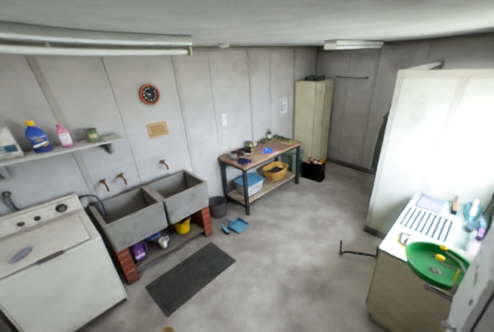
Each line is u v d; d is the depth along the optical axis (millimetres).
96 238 2018
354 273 2657
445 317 1696
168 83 2759
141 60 2489
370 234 3210
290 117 4666
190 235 3099
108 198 2635
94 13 623
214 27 950
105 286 2204
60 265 1891
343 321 2196
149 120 2728
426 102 2277
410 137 2476
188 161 3274
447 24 1353
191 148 3241
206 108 3229
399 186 2733
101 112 2372
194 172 3396
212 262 2845
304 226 3400
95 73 2250
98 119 2371
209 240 3201
